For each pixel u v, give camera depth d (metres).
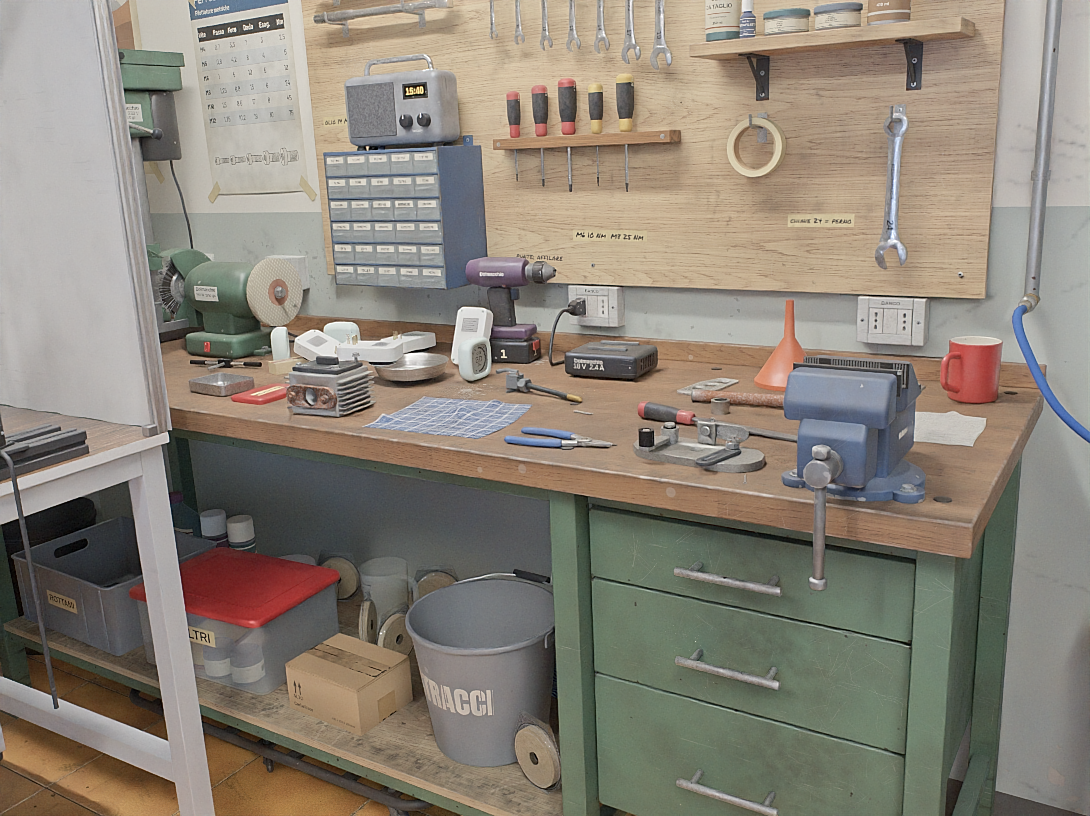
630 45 1.860
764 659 1.370
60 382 1.887
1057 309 1.635
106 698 2.566
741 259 1.873
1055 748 1.804
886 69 1.661
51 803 2.149
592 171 1.995
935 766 1.241
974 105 1.604
